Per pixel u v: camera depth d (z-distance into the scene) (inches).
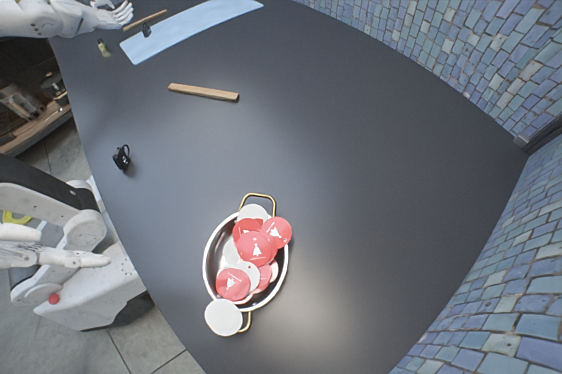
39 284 27.84
